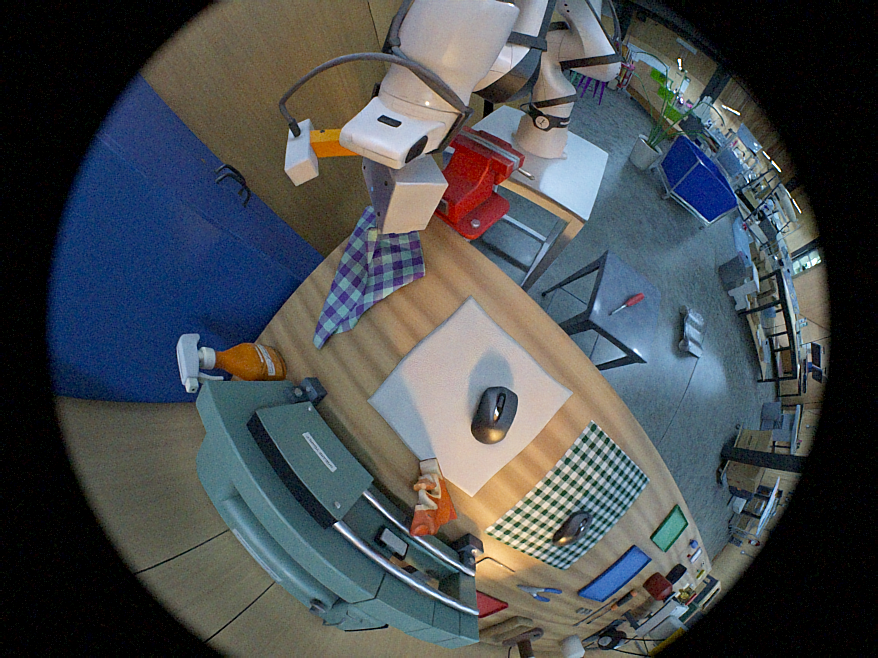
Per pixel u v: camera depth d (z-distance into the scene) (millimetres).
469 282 377
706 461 790
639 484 264
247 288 315
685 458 877
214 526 149
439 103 123
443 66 88
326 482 188
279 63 239
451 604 124
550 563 248
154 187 70
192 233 161
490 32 57
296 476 164
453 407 339
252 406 209
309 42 227
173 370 227
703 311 1105
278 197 715
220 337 316
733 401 836
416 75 93
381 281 381
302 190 787
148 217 83
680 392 1022
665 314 1158
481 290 373
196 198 160
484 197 378
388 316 377
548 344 346
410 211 229
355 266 388
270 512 125
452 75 97
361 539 161
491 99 175
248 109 314
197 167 189
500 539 279
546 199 456
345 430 344
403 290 384
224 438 143
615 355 1155
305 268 554
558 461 304
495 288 371
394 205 209
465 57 80
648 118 1794
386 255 395
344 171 877
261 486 136
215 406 153
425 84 106
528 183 453
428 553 217
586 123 1643
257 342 392
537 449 313
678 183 1038
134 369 128
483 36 61
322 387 356
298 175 141
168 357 206
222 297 274
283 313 398
